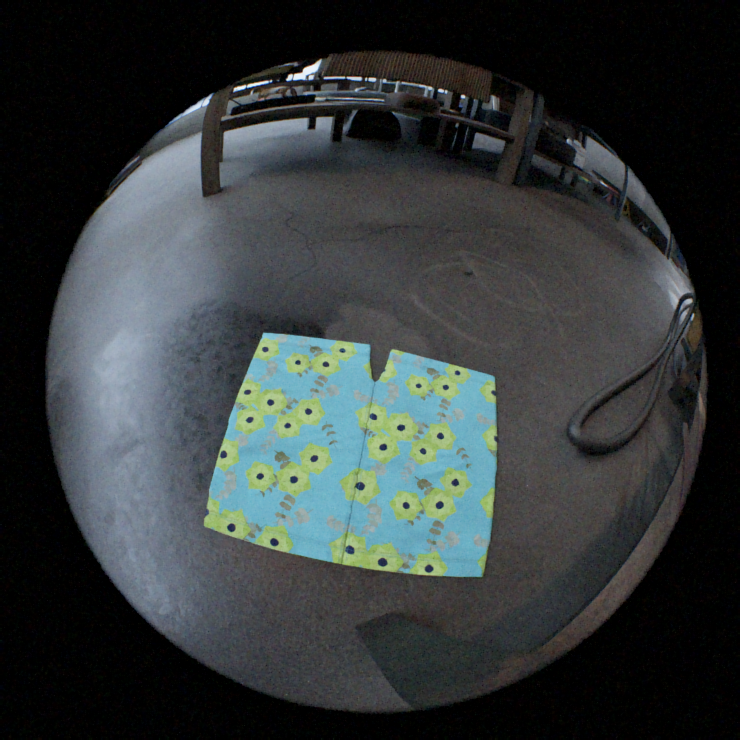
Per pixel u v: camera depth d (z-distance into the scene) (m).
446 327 0.498
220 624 0.214
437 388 0.421
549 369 0.479
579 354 0.516
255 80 0.787
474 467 0.360
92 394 0.336
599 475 0.371
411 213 0.744
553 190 1.416
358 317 0.484
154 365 0.386
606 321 0.611
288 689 0.170
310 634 0.231
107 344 0.394
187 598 0.222
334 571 0.278
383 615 0.249
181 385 0.375
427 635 0.131
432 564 0.289
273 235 0.609
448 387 0.424
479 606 0.264
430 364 0.444
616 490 0.357
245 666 0.182
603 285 0.729
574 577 0.279
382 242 0.630
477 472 0.357
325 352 0.433
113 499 0.262
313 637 0.229
